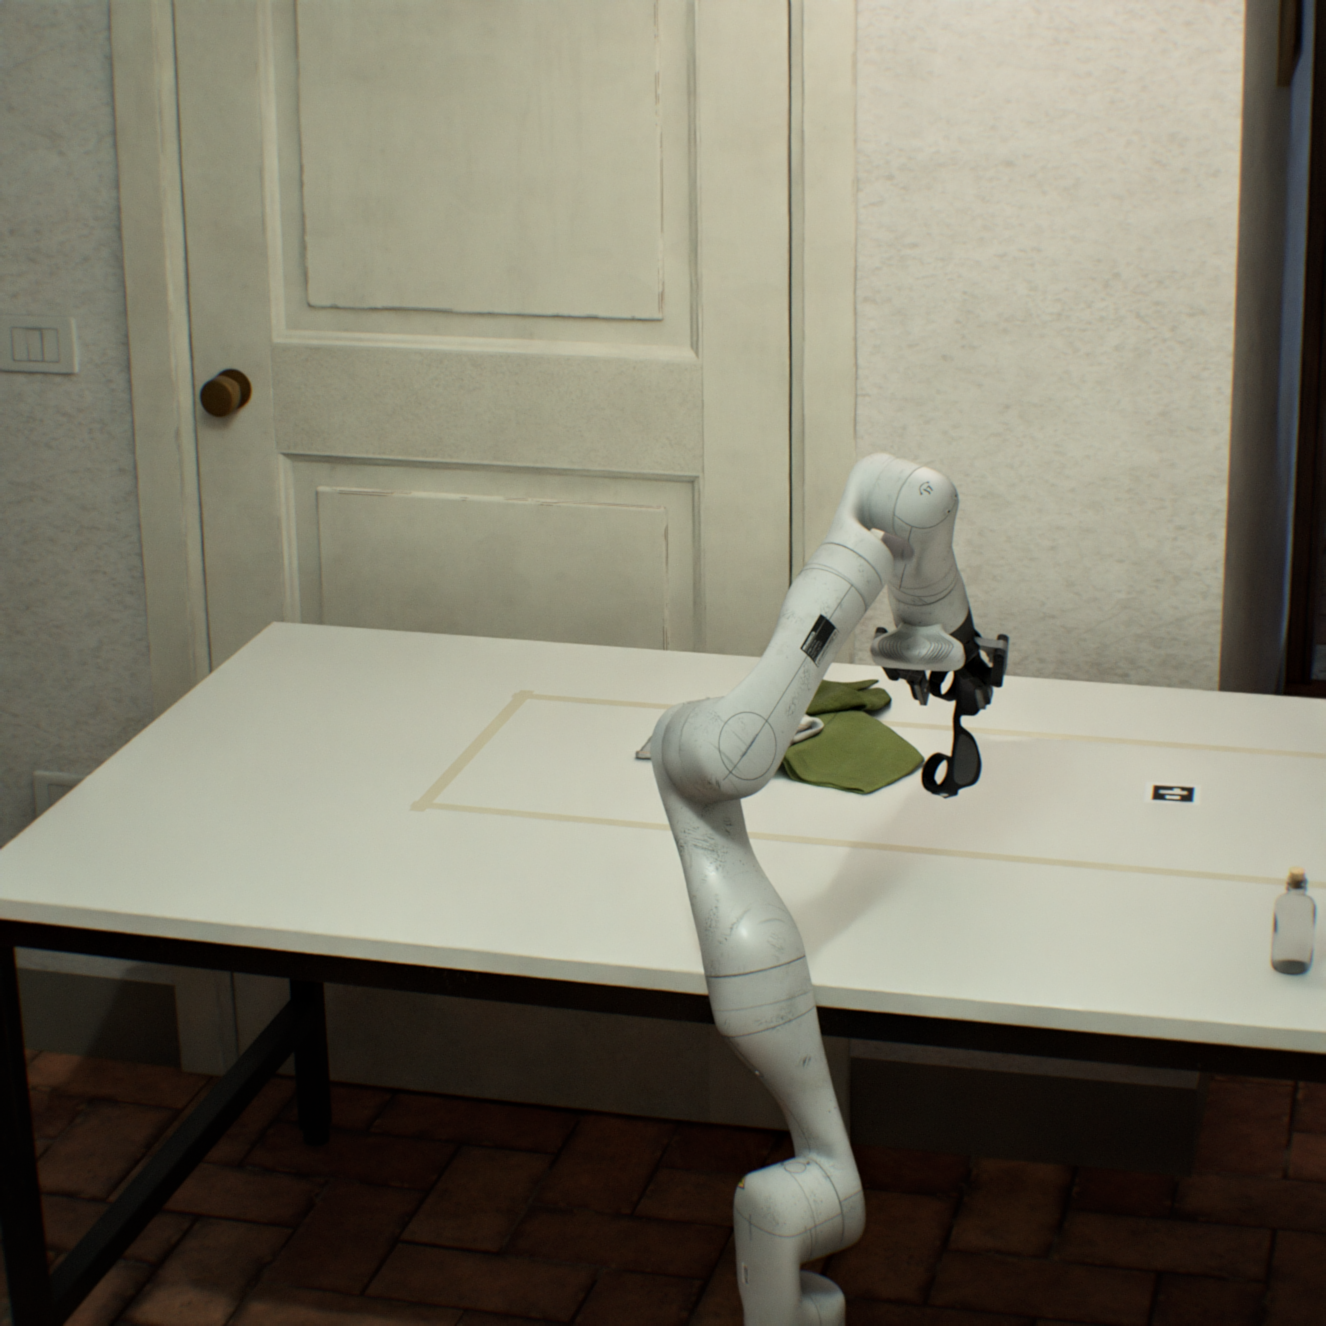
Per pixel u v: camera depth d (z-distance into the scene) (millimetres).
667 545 3845
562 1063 4115
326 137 3776
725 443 3770
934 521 2764
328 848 3150
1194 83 3482
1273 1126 4060
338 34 3728
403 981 2953
